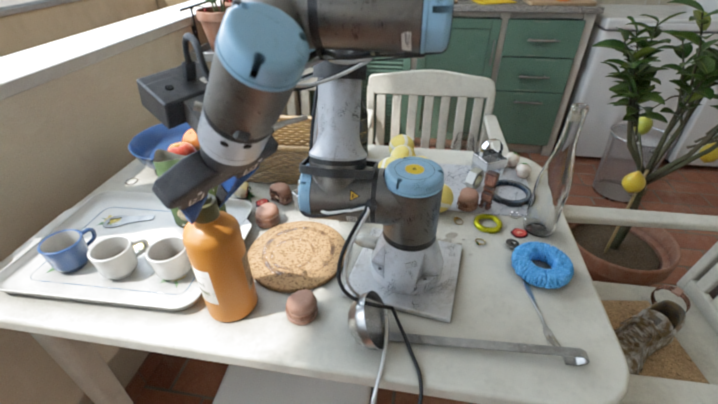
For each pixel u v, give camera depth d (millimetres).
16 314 623
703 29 976
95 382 841
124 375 1194
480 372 533
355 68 506
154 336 586
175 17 1321
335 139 552
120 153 1097
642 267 1350
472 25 2125
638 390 595
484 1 2115
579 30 2053
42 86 857
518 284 663
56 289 660
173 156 725
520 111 2361
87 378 823
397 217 565
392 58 502
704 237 1857
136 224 803
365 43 322
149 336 586
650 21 1950
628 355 826
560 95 2266
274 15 269
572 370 534
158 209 845
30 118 837
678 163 1109
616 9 2164
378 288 645
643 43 1180
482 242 751
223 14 1281
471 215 822
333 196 566
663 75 2088
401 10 297
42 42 4618
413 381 525
